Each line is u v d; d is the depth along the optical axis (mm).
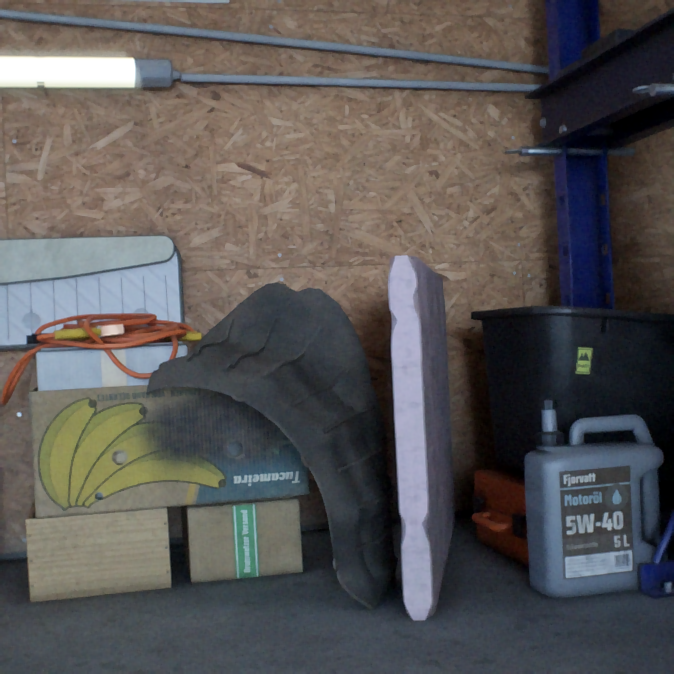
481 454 2423
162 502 1848
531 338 1874
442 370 2127
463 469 2412
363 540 1687
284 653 1438
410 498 1571
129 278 2186
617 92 1995
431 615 1583
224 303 2273
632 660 1330
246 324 1890
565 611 1576
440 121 2402
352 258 2347
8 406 2157
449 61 2386
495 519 2014
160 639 1534
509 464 2018
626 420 1723
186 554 2008
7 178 2159
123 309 2166
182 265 2250
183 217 2251
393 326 1575
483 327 2109
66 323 2131
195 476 1864
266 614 1648
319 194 2328
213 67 2270
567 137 2172
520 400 1943
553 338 1820
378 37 2366
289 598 1742
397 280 1570
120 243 2191
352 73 2350
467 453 2414
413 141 2385
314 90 2327
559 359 1820
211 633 1554
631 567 1670
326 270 2332
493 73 2437
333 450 1653
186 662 1418
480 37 2429
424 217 2391
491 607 1622
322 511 2326
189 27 2238
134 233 2225
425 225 2391
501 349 2021
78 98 2196
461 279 2413
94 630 1599
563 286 2304
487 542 2069
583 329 1816
